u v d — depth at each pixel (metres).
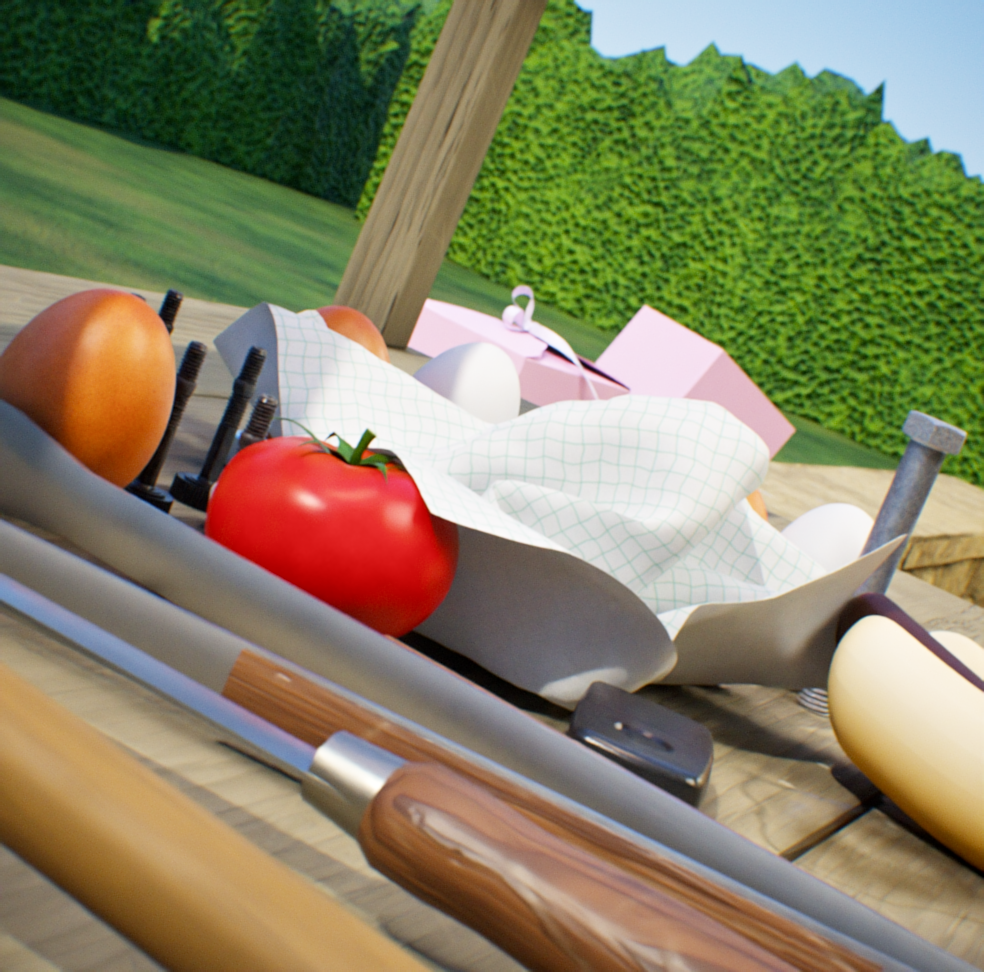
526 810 0.412
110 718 0.420
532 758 0.462
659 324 2.470
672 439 0.587
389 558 0.508
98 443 0.537
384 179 1.246
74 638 0.374
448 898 0.350
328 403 0.659
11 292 0.887
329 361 0.667
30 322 0.546
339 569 0.505
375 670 0.480
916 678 0.594
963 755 0.578
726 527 0.650
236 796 0.406
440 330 2.009
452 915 0.353
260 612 0.495
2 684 0.293
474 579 0.560
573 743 0.460
